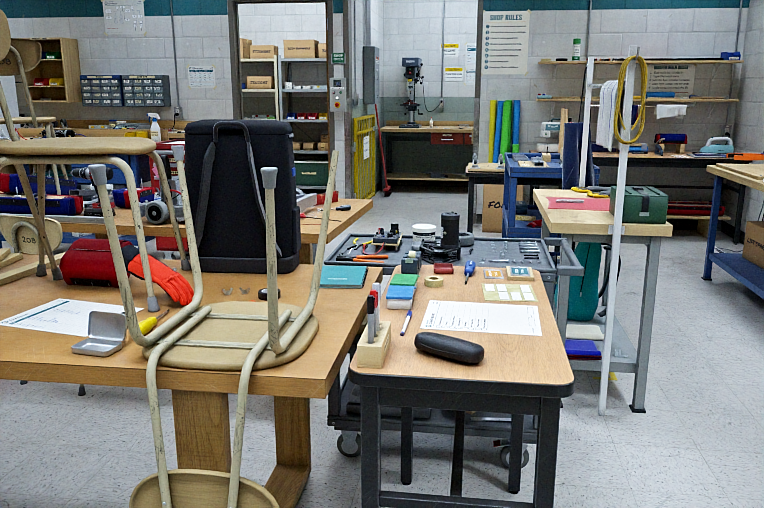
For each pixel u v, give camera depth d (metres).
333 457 2.419
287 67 8.437
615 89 2.534
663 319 3.874
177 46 6.608
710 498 2.179
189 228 1.687
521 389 1.273
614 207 2.703
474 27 8.591
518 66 6.209
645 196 2.541
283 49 8.398
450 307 1.703
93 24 6.672
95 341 1.506
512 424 2.140
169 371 1.373
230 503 1.348
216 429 1.455
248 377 1.322
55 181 3.249
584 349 2.841
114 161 1.688
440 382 1.292
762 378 3.085
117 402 2.841
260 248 2.068
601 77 6.136
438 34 8.674
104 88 6.650
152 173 4.837
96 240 1.969
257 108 8.621
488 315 1.644
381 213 7.158
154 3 6.539
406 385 1.304
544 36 6.120
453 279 1.957
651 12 5.950
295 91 8.040
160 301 1.815
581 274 2.105
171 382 1.378
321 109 8.510
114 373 1.391
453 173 8.502
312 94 8.481
